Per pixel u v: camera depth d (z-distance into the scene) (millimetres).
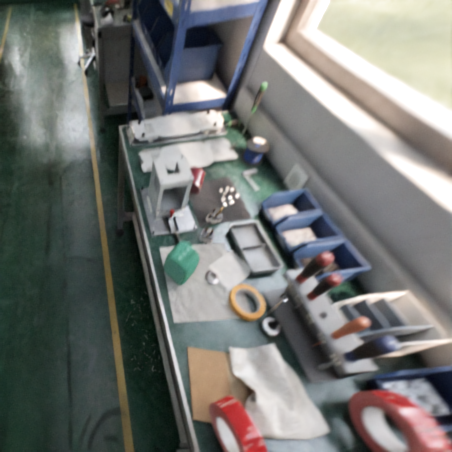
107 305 1703
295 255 879
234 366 712
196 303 828
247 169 1166
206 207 1052
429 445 532
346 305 745
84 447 1301
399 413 561
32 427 1355
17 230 2082
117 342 1569
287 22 1174
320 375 706
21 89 3335
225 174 1155
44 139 2751
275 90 1164
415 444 543
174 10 1200
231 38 1456
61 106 3099
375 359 732
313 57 1079
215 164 1194
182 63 1453
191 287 860
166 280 877
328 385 699
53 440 1321
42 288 1789
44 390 1443
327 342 648
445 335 680
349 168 883
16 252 1964
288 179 1072
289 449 629
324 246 858
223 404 585
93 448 1297
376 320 706
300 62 1118
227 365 724
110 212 2158
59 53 3881
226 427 624
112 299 1724
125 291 1754
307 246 847
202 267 900
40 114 3015
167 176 914
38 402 1414
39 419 1372
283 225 933
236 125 1313
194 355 740
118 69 2421
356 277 861
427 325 681
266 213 982
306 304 697
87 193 2291
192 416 665
